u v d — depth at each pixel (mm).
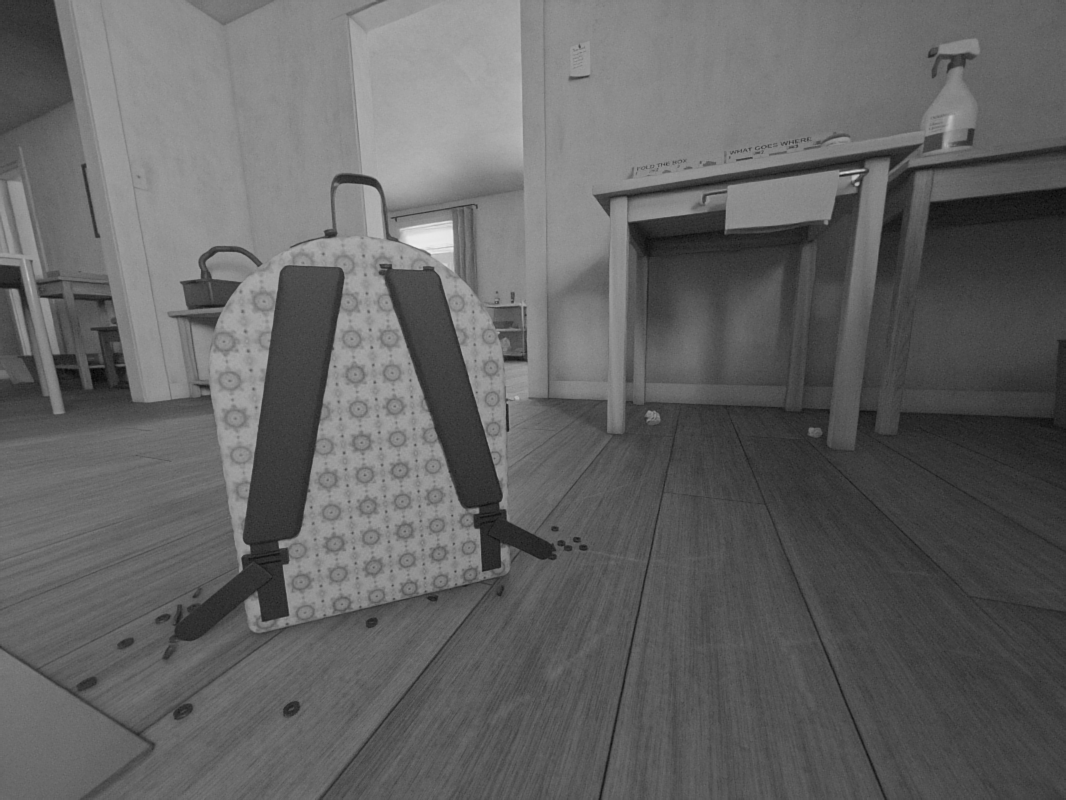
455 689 362
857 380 1021
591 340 1949
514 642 417
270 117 2471
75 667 396
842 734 314
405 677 376
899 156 939
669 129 1675
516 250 5523
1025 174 1016
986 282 1392
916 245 1109
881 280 1497
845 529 638
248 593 408
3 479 969
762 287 1644
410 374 442
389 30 2555
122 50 2066
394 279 407
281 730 327
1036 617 436
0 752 308
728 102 1583
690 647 405
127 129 2098
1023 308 1368
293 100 2384
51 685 369
